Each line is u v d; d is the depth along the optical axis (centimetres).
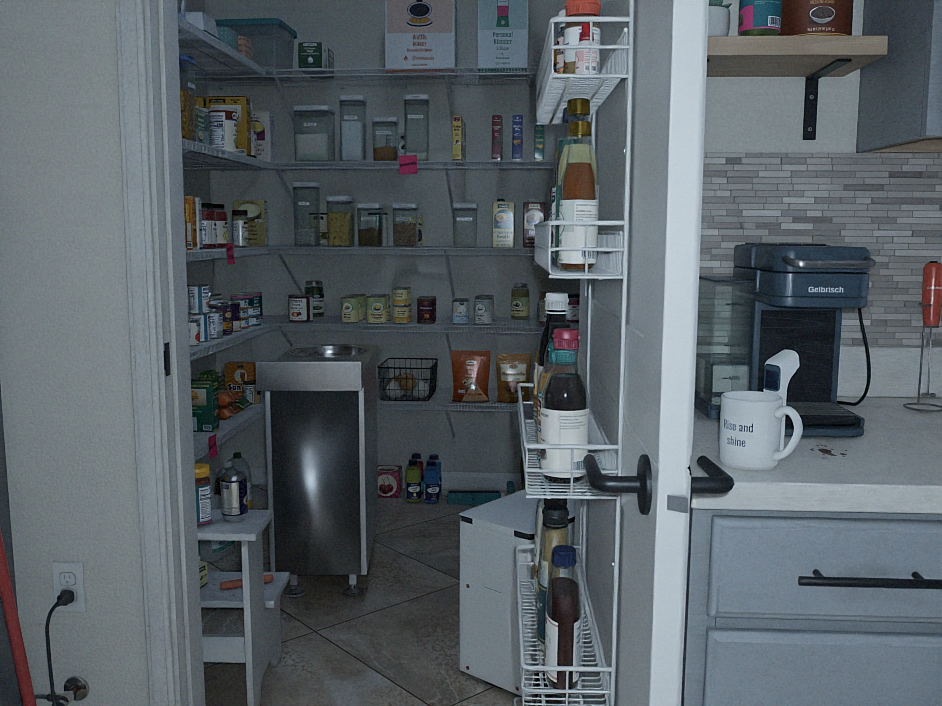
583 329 165.1
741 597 115.8
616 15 123.7
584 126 110.2
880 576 114.1
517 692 233.2
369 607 290.5
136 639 191.8
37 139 178.0
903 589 114.2
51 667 182.3
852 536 113.7
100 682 193.9
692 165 82.5
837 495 111.8
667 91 83.4
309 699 232.5
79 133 177.2
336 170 409.8
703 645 119.3
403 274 414.3
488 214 407.6
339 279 416.7
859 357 170.4
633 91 107.5
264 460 431.8
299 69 364.8
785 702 117.4
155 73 176.1
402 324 417.6
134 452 185.8
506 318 412.2
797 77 166.1
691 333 84.7
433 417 422.8
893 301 169.8
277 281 419.0
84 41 174.6
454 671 248.0
